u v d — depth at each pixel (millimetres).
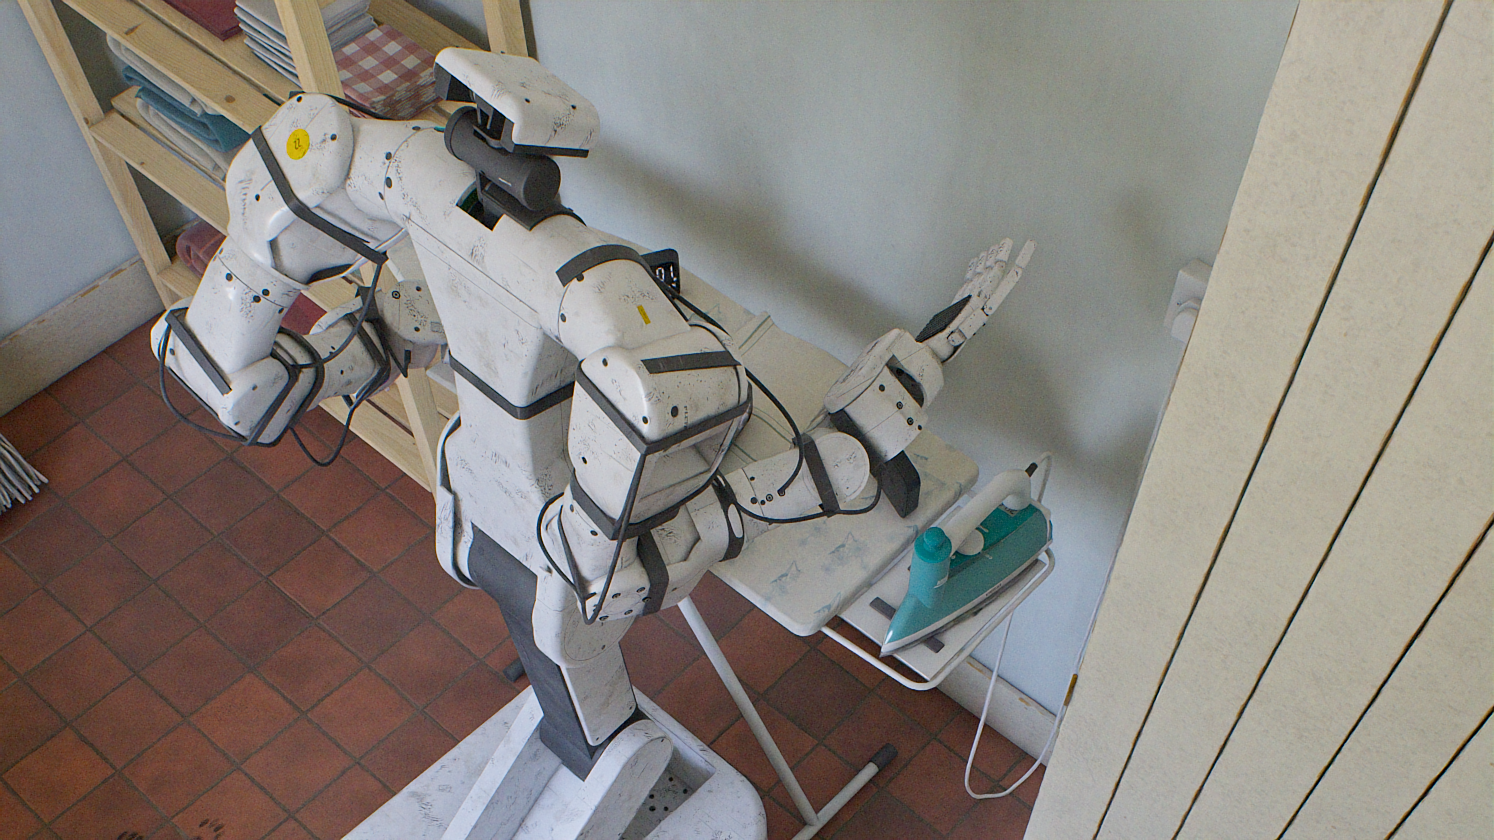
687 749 2363
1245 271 1106
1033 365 2070
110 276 3157
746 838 2260
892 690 2847
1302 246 1057
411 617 2919
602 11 2200
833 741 2790
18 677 2842
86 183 3001
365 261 1526
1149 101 1649
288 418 1677
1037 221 1885
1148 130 1676
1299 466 1198
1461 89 902
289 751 2768
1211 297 1144
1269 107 1000
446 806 2283
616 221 2558
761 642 2899
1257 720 1458
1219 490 1279
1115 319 1906
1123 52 1629
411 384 2616
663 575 1542
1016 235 1927
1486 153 919
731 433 1384
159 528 3019
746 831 2266
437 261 1399
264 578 2961
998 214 1924
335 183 1396
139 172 3078
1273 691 1411
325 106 1388
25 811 2702
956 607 1839
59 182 2956
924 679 2860
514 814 2228
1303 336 1109
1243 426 1211
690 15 2073
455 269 1385
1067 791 1808
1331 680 1345
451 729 2795
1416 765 1345
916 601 1798
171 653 2872
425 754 2768
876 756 2739
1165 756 1610
